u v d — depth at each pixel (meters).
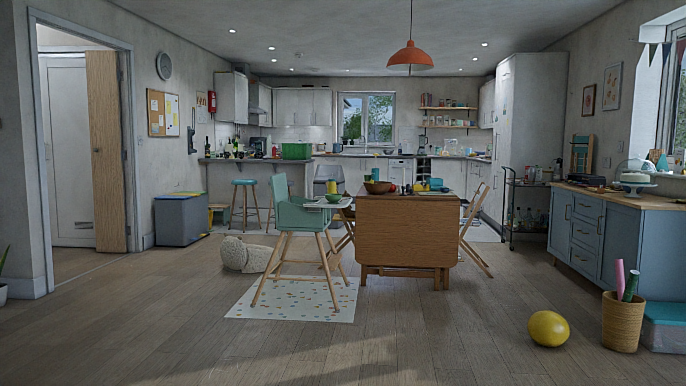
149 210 4.678
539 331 2.461
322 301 3.179
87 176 4.541
